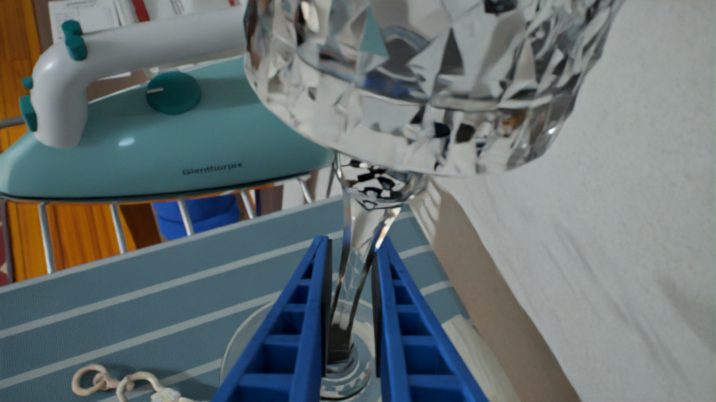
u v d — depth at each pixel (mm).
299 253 440
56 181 428
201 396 370
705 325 304
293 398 87
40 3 726
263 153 453
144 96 426
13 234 1374
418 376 93
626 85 311
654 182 311
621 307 360
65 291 397
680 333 321
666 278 320
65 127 392
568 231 388
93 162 420
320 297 123
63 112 382
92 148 415
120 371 371
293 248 442
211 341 391
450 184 527
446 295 437
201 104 429
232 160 448
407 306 118
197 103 427
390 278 132
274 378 93
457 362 97
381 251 149
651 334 342
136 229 881
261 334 106
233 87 444
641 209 324
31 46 1732
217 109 429
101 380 358
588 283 383
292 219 457
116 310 394
